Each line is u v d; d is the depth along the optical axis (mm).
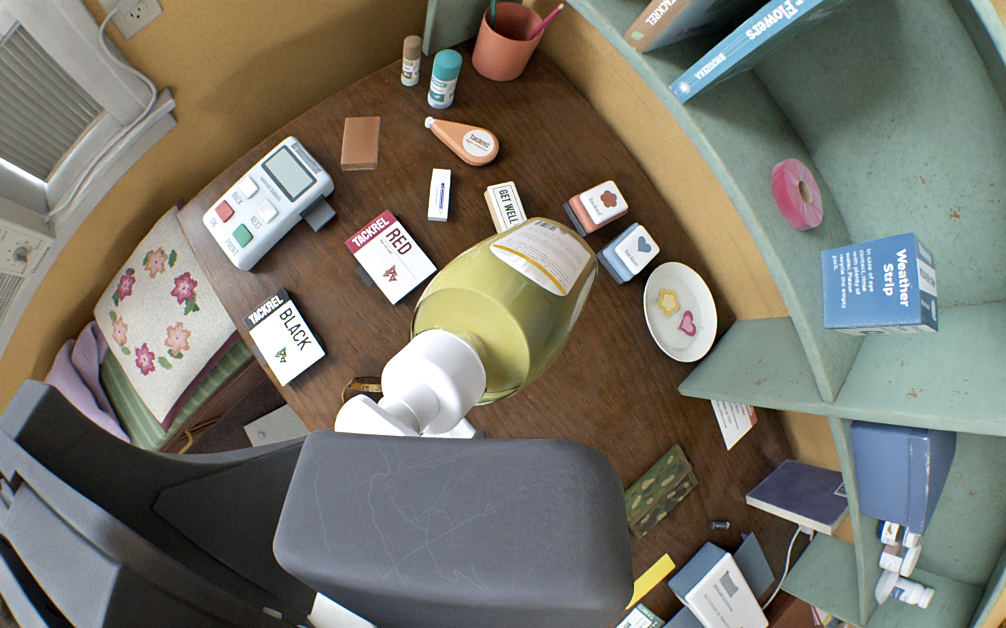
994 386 129
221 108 555
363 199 464
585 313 530
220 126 597
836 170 286
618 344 541
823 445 586
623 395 542
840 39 183
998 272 145
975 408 141
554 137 527
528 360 161
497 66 470
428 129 485
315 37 570
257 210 391
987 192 126
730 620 524
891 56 149
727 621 522
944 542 293
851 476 314
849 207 297
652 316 550
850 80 205
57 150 300
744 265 545
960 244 183
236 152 714
